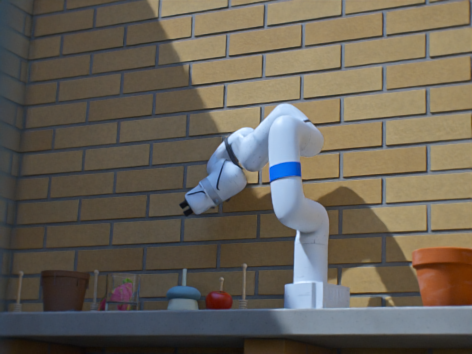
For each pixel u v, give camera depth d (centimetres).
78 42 305.2
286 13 275.8
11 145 302.1
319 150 248.9
